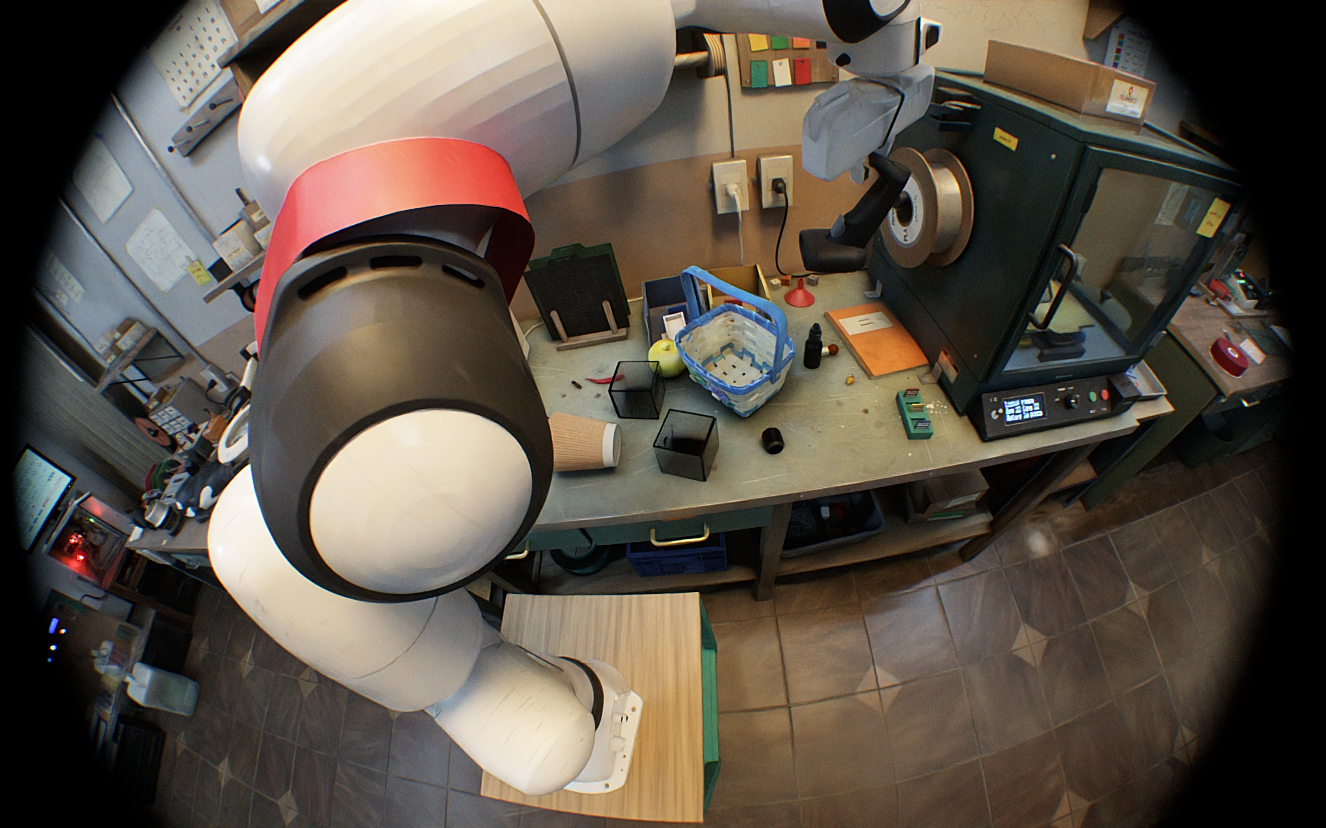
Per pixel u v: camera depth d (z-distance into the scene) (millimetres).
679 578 1139
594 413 787
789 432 677
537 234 866
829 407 692
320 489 81
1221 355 537
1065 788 657
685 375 803
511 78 97
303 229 80
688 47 565
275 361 80
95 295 678
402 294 93
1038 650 934
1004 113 331
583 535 736
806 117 297
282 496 79
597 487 683
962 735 869
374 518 89
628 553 1035
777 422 694
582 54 104
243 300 707
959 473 992
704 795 526
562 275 793
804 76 591
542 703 294
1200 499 957
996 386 558
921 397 665
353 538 88
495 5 82
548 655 454
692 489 647
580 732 290
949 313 593
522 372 119
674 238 896
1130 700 715
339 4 346
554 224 850
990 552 1172
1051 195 312
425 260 99
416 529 96
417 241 97
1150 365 785
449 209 116
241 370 1078
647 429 738
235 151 554
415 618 193
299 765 1070
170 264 706
